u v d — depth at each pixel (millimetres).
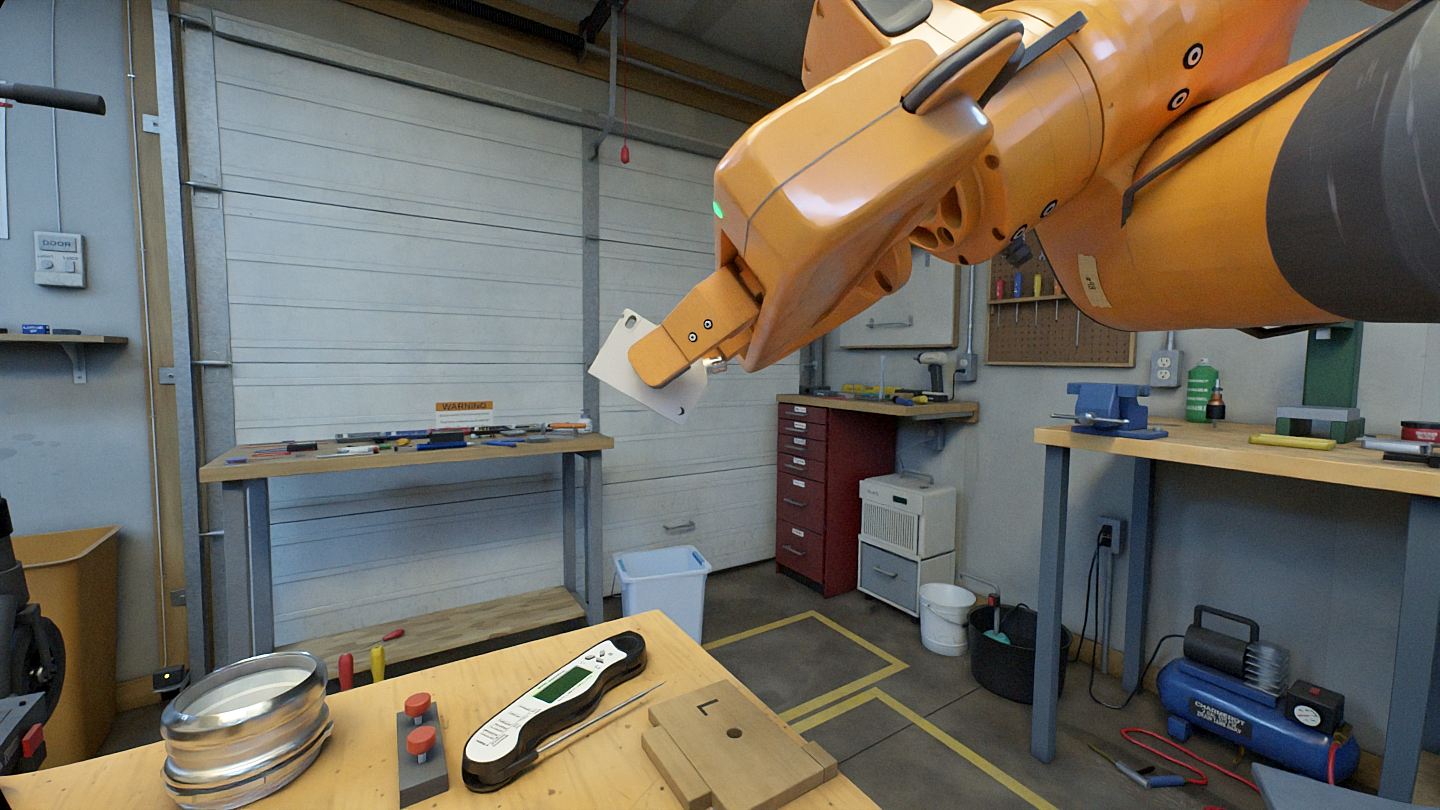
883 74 133
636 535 2508
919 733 1593
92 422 1606
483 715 351
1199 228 200
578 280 2290
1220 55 209
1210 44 204
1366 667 1424
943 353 2289
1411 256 149
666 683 388
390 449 1579
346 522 1899
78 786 291
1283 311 198
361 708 357
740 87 2724
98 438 1615
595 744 326
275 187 1743
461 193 2031
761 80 2804
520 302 2170
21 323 1521
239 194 1698
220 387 1698
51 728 1362
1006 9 206
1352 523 1437
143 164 1621
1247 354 1597
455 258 2033
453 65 2047
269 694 328
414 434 1776
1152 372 1752
